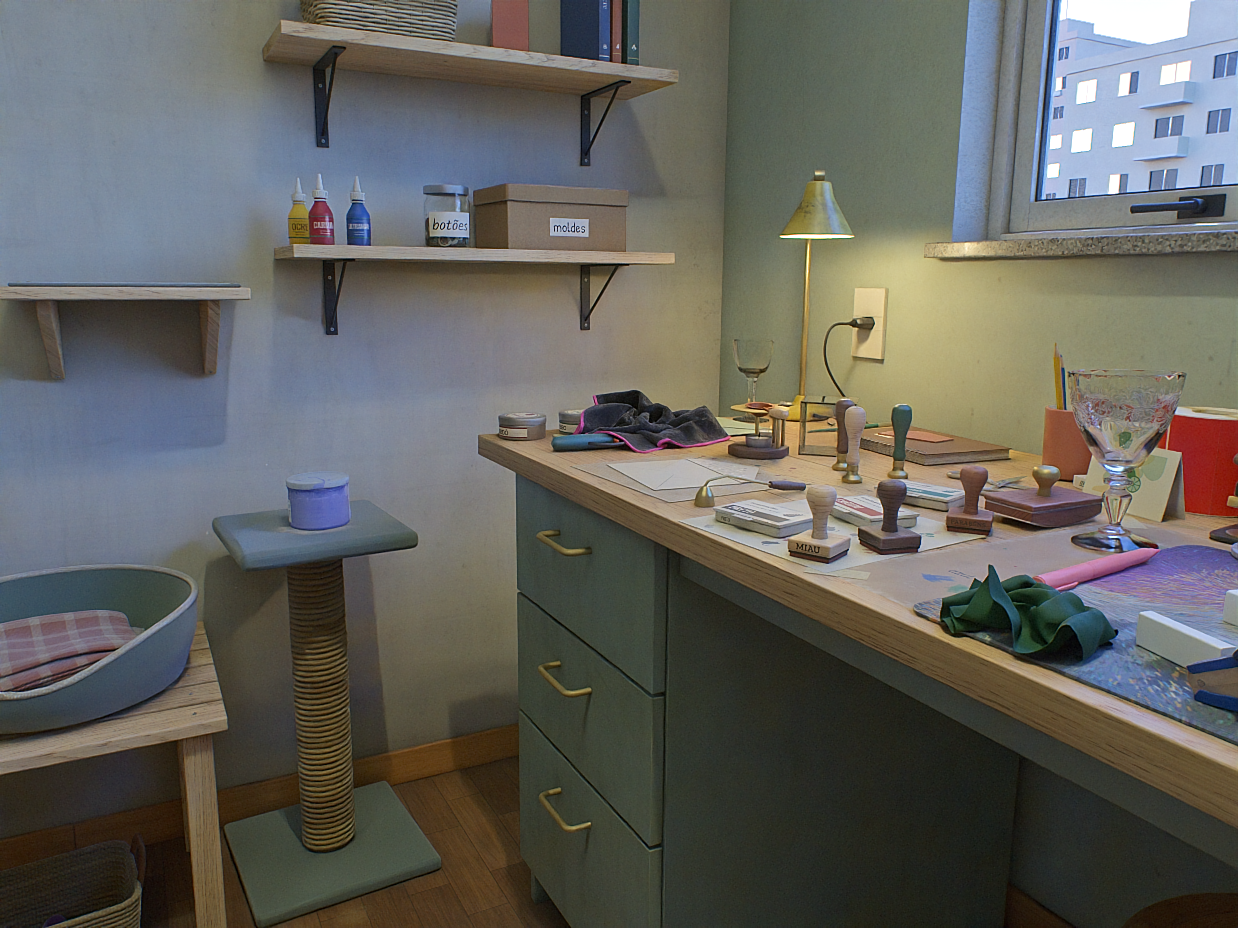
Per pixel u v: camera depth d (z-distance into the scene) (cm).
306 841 161.1
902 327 157.8
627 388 197.3
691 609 106.2
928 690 72.3
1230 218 118.7
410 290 172.6
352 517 157.5
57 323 142.0
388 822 169.6
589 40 166.5
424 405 177.5
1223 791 48.1
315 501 147.9
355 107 162.8
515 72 161.7
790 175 180.5
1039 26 140.5
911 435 138.5
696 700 108.7
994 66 144.9
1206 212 121.0
